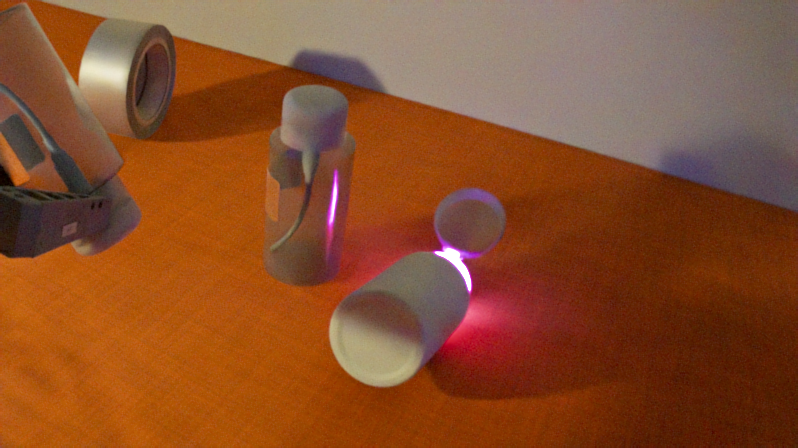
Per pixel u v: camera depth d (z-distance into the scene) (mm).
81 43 953
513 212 596
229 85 837
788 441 340
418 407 398
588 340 440
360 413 396
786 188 570
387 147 706
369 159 683
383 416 393
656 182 634
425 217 592
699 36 591
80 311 478
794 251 510
